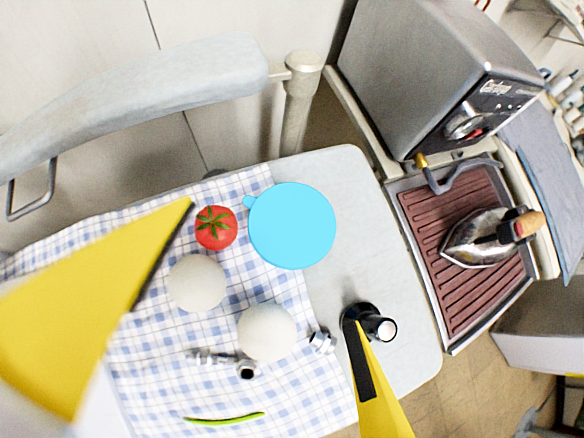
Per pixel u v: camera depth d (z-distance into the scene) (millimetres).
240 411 243
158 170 613
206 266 243
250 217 223
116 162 500
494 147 449
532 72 188
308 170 351
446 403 1045
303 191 237
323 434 243
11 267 236
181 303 230
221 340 269
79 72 250
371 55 315
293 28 350
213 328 272
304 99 337
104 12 190
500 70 166
